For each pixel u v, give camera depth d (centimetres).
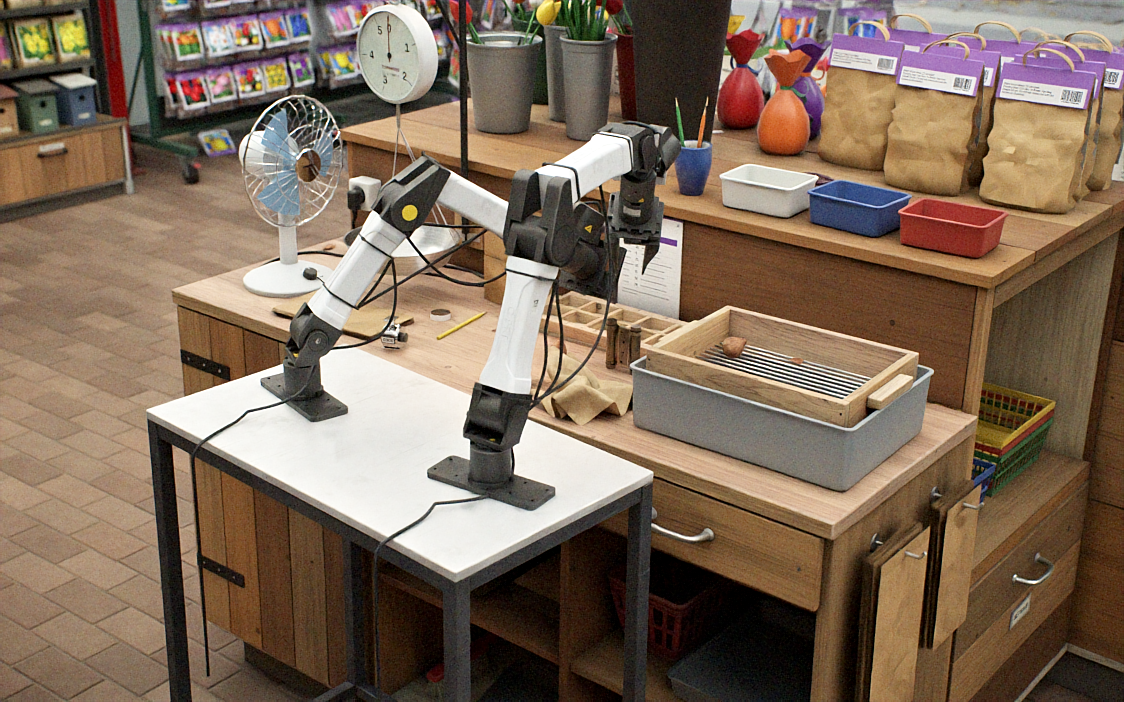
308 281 305.3
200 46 706.3
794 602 224.8
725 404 232.5
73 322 538.9
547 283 216.5
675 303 286.2
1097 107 276.7
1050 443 318.5
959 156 282.7
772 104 312.3
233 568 320.8
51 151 656.4
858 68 301.7
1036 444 310.1
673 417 239.9
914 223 254.4
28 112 654.1
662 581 284.8
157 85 714.1
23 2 650.9
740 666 263.8
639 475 224.8
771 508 222.3
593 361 272.5
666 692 256.8
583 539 258.7
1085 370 309.1
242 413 244.5
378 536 208.1
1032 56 281.1
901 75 287.4
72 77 671.3
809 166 307.0
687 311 285.2
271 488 225.0
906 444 241.2
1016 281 254.3
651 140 229.1
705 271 279.8
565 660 264.2
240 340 296.6
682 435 239.9
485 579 202.8
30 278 582.5
